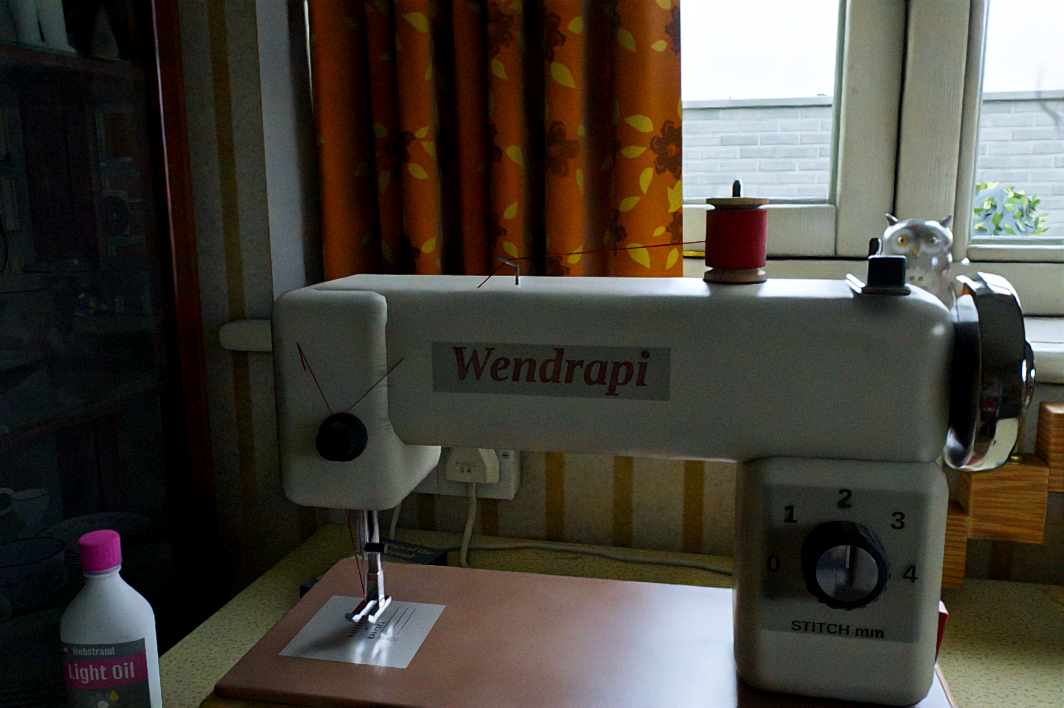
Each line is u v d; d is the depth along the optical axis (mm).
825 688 443
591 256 902
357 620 521
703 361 431
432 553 773
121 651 522
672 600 563
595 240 908
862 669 437
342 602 564
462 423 463
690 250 934
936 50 836
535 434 457
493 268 882
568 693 462
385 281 487
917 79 844
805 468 429
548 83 830
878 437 421
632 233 857
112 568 524
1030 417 744
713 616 542
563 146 836
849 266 889
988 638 657
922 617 427
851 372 418
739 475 454
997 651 638
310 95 952
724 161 5361
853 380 419
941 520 421
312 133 959
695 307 432
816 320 419
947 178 853
